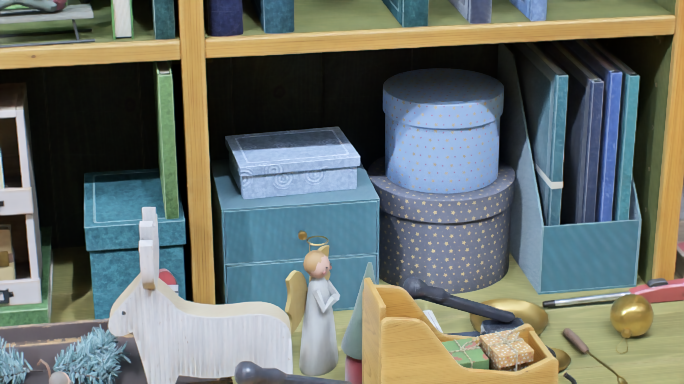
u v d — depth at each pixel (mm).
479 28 1876
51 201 2192
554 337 1946
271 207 1944
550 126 2004
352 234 1980
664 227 2033
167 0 1803
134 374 1819
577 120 2047
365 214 1972
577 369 1864
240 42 1828
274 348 1681
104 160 2181
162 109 1829
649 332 1959
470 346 1730
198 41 1814
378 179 2086
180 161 2063
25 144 1864
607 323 1984
